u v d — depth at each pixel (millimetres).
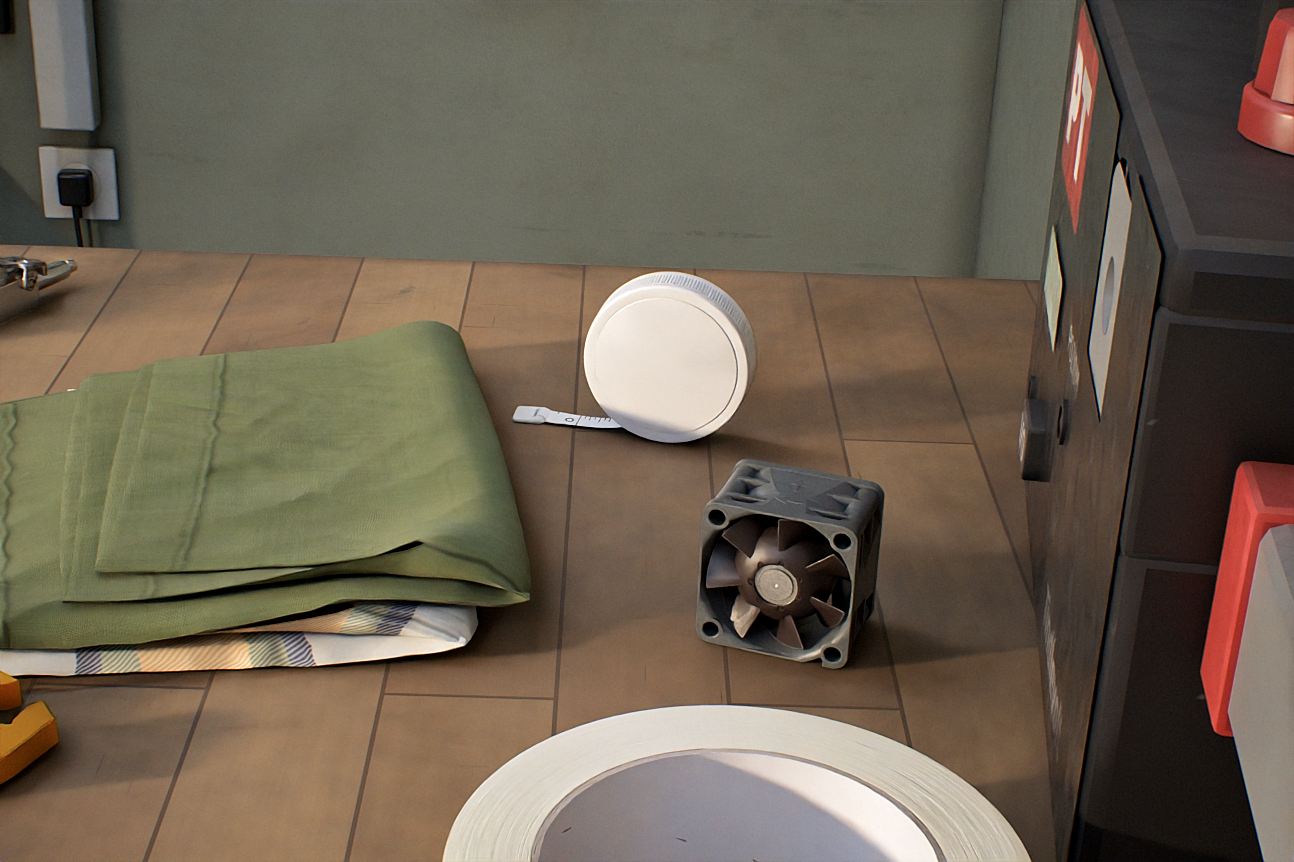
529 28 2185
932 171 2257
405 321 702
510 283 740
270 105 2220
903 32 2190
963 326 718
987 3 2177
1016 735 477
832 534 486
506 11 2177
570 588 533
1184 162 391
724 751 412
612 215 2277
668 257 2298
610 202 2270
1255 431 359
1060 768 434
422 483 546
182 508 529
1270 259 347
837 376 672
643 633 513
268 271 742
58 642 478
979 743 473
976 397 660
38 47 2154
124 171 2251
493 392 649
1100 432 417
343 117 2226
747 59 2201
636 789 409
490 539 508
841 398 655
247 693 480
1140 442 364
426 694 483
